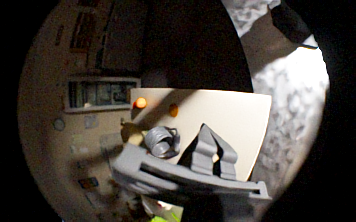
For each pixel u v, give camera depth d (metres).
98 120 2.154
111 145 1.811
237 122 0.223
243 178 0.203
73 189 1.614
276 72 0.197
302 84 0.141
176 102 0.379
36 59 0.842
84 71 1.752
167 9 1.443
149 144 0.350
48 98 1.250
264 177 0.221
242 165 0.209
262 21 0.186
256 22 0.202
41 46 0.846
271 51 0.195
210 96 0.275
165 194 0.055
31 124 0.849
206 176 0.069
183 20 1.210
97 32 1.697
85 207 1.768
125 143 0.615
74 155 1.752
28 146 0.635
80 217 1.341
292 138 0.169
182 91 0.353
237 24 0.252
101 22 1.669
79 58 1.600
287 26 0.127
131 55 1.898
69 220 0.782
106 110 2.262
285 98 0.186
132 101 0.730
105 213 3.628
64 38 1.206
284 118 0.191
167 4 1.430
